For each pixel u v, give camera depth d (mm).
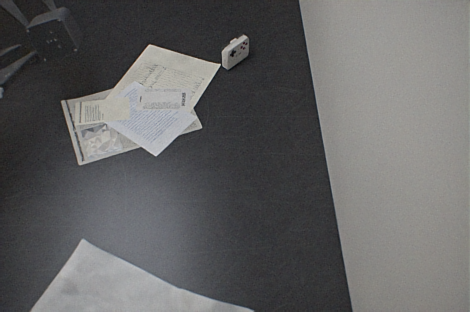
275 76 1292
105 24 1421
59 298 926
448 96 508
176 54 1344
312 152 1148
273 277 971
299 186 1094
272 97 1249
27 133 1190
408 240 631
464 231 481
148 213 1058
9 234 1033
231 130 1188
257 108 1228
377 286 769
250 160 1136
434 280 555
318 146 1158
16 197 1085
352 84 886
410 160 617
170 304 939
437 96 534
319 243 1013
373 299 792
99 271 964
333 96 1043
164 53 1347
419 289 599
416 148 597
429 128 557
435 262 551
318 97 1210
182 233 1030
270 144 1162
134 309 925
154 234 1029
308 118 1208
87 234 1031
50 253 1006
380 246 748
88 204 1073
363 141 825
